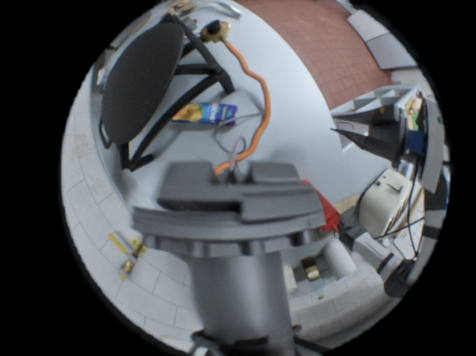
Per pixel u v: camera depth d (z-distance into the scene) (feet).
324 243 1.606
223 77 0.505
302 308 0.999
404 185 0.717
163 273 0.711
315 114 0.902
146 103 0.395
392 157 0.239
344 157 1.064
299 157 1.037
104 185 0.539
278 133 0.953
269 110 0.813
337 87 3.171
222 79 0.514
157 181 1.029
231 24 0.502
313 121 0.925
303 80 0.787
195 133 0.904
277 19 1.908
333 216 0.627
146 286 0.411
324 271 1.480
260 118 0.902
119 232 0.526
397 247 0.702
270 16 1.822
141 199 0.986
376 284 0.541
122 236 0.538
